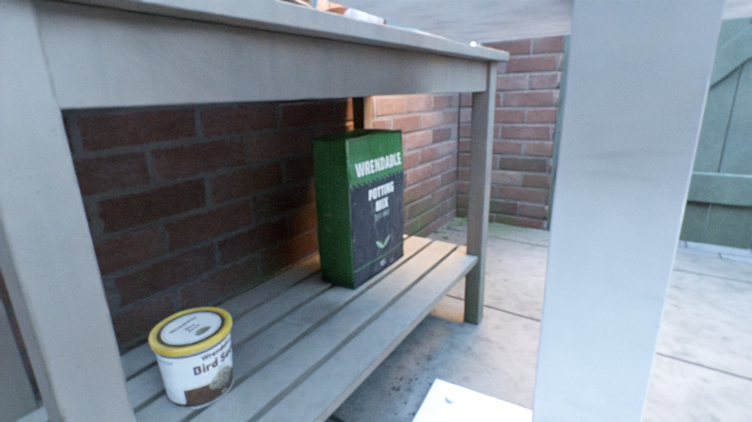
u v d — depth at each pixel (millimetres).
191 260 846
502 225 1948
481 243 1054
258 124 946
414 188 1664
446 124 1855
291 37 421
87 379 290
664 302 351
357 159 849
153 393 610
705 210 1495
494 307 1220
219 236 898
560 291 394
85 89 273
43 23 250
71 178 265
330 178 860
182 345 549
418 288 907
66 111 629
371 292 897
